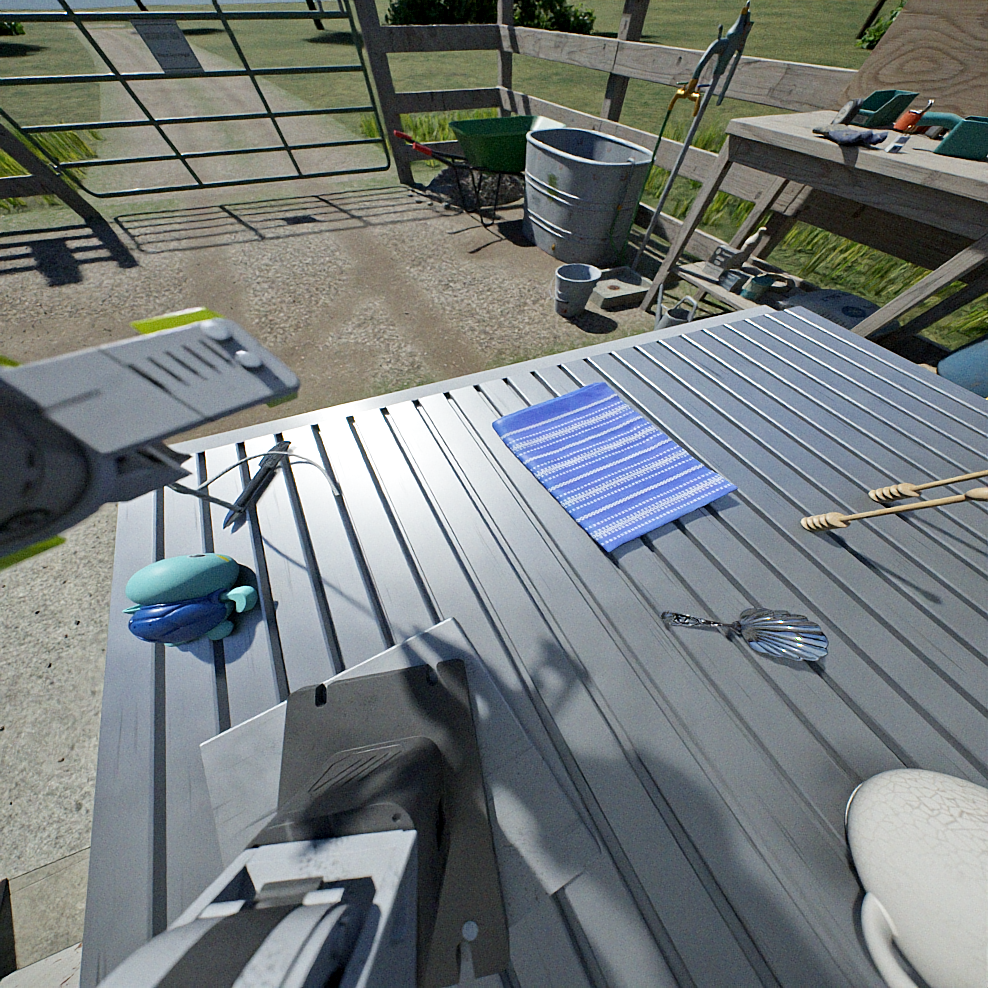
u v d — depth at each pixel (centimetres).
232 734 18.8
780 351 40.1
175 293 195.9
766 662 21.6
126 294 195.2
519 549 25.9
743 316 44.9
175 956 7.5
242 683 20.8
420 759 16.0
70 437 6.5
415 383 152.3
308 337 171.9
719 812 17.6
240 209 268.5
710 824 17.4
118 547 25.8
